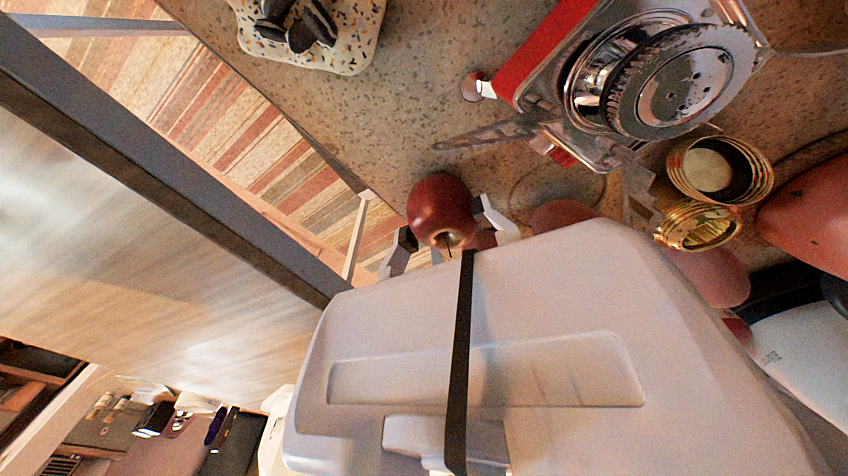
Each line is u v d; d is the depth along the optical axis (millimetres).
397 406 88
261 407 412
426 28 142
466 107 168
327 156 950
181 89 1064
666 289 67
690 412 52
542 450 60
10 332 281
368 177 202
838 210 167
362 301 139
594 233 89
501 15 138
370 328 121
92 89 167
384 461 84
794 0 133
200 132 1178
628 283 73
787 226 190
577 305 77
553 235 98
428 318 106
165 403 998
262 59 152
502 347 83
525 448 62
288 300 235
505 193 210
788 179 191
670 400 54
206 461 1836
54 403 1061
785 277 250
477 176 200
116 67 1016
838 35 142
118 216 174
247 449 1954
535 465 59
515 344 81
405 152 189
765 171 158
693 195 169
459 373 75
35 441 840
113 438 1471
